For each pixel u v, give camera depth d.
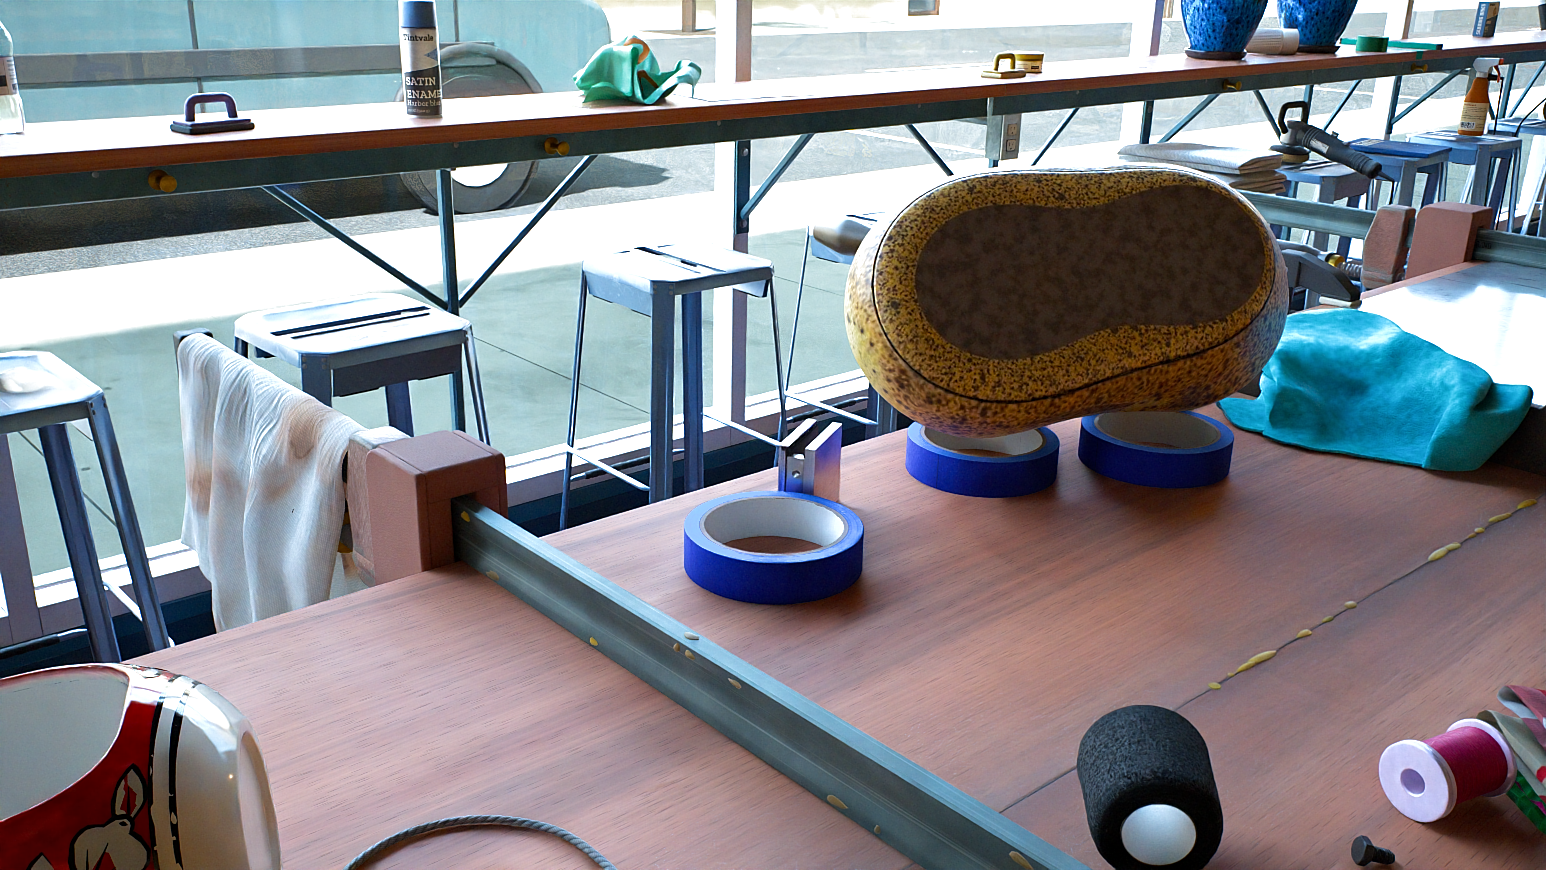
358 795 0.548
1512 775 0.551
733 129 2.892
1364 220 1.641
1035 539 0.798
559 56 7.262
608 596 0.642
